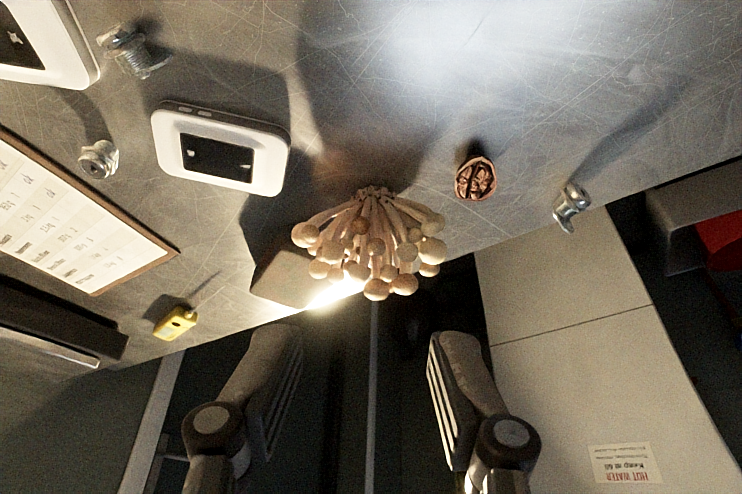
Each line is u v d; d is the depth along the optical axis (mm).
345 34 176
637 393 873
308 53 185
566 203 241
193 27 172
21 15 154
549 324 1141
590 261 1156
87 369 478
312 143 237
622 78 182
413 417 1872
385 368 1952
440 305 2154
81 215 297
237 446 59
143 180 267
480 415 66
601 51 171
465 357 82
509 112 208
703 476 714
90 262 364
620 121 205
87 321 478
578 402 958
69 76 180
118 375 825
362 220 216
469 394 70
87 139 233
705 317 1265
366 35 176
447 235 310
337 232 236
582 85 188
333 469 1559
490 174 232
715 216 1012
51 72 177
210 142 218
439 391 81
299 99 209
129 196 283
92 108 212
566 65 180
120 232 317
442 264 1813
